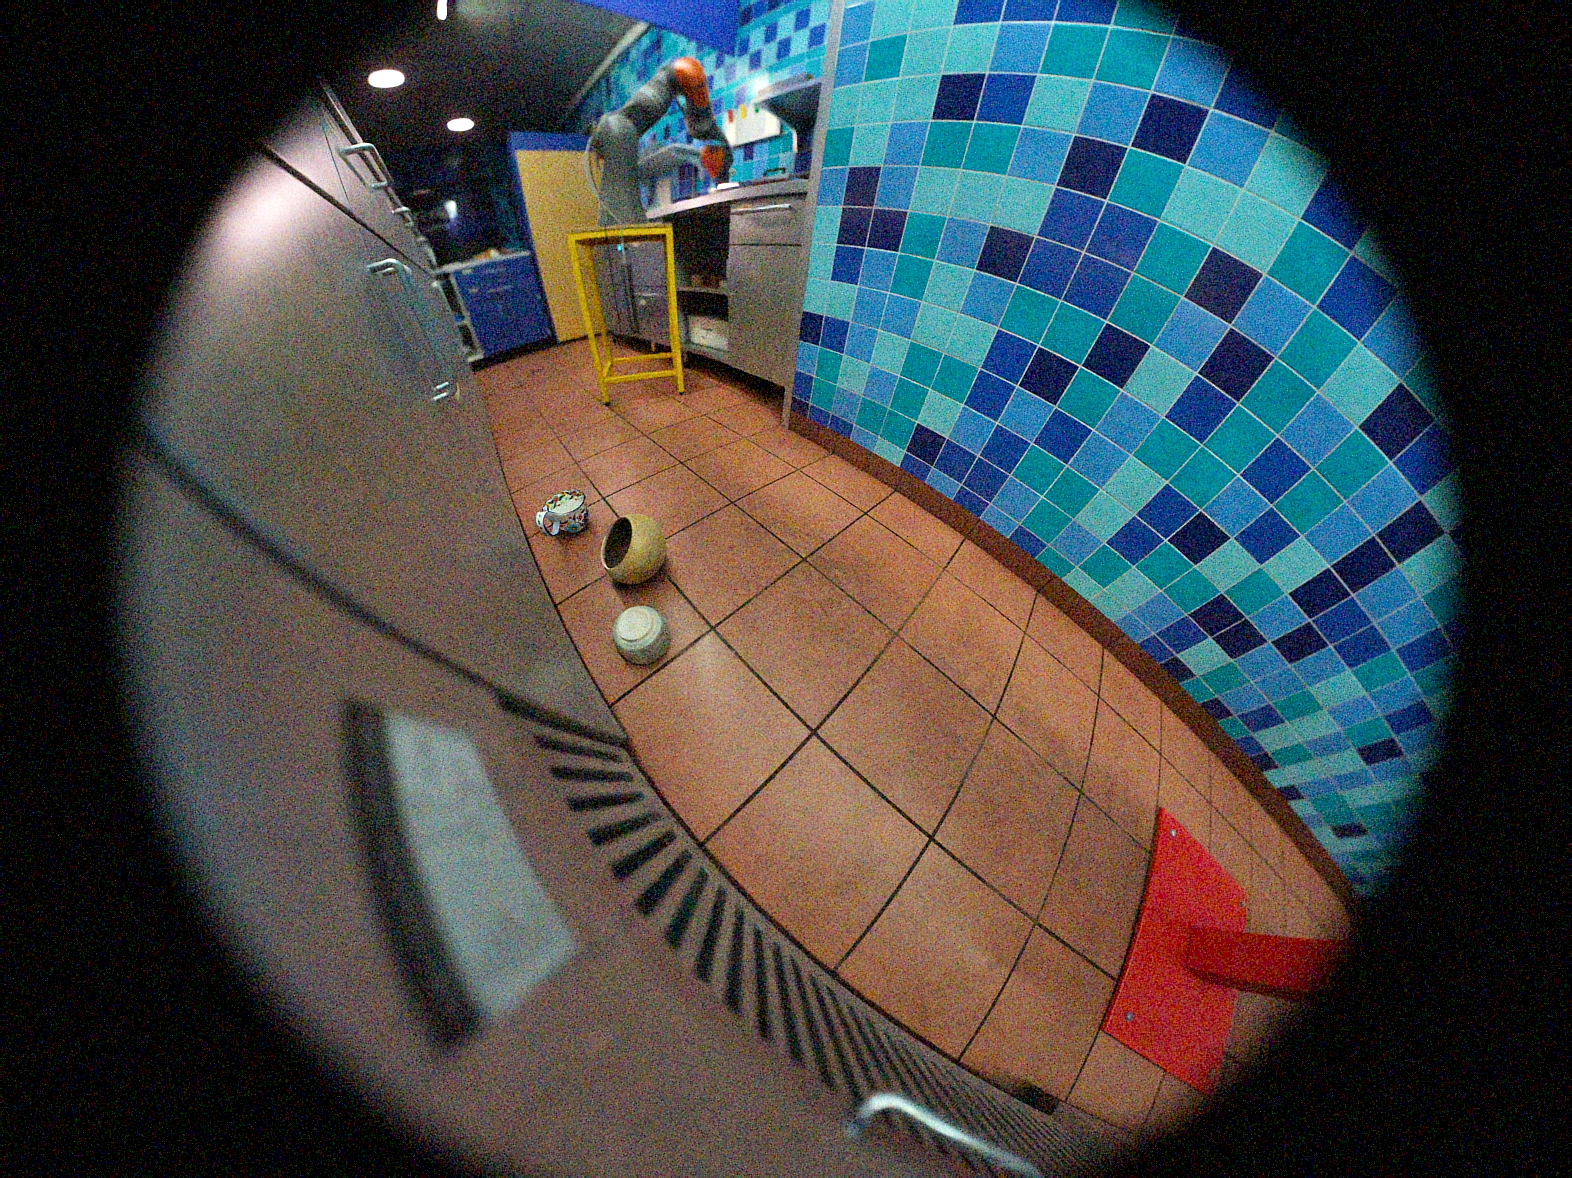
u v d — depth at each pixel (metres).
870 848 0.401
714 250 1.254
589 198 1.425
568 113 1.118
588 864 0.123
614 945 0.078
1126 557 0.556
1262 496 0.263
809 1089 0.059
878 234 0.549
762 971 0.155
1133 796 0.429
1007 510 0.760
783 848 0.394
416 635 0.101
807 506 0.904
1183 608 0.474
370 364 0.124
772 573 0.733
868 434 0.968
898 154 0.383
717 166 0.824
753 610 0.664
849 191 0.506
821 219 0.601
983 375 0.614
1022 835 0.405
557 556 0.690
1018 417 0.610
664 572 0.700
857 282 0.672
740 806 0.429
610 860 0.144
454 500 0.238
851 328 0.777
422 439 0.203
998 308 0.496
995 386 0.608
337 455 0.077
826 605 0.693
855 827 0.421
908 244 0.525
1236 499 0.308
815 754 0.494
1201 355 0.260
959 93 0.225
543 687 0.225
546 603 0.433
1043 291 0.411
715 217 1.030
